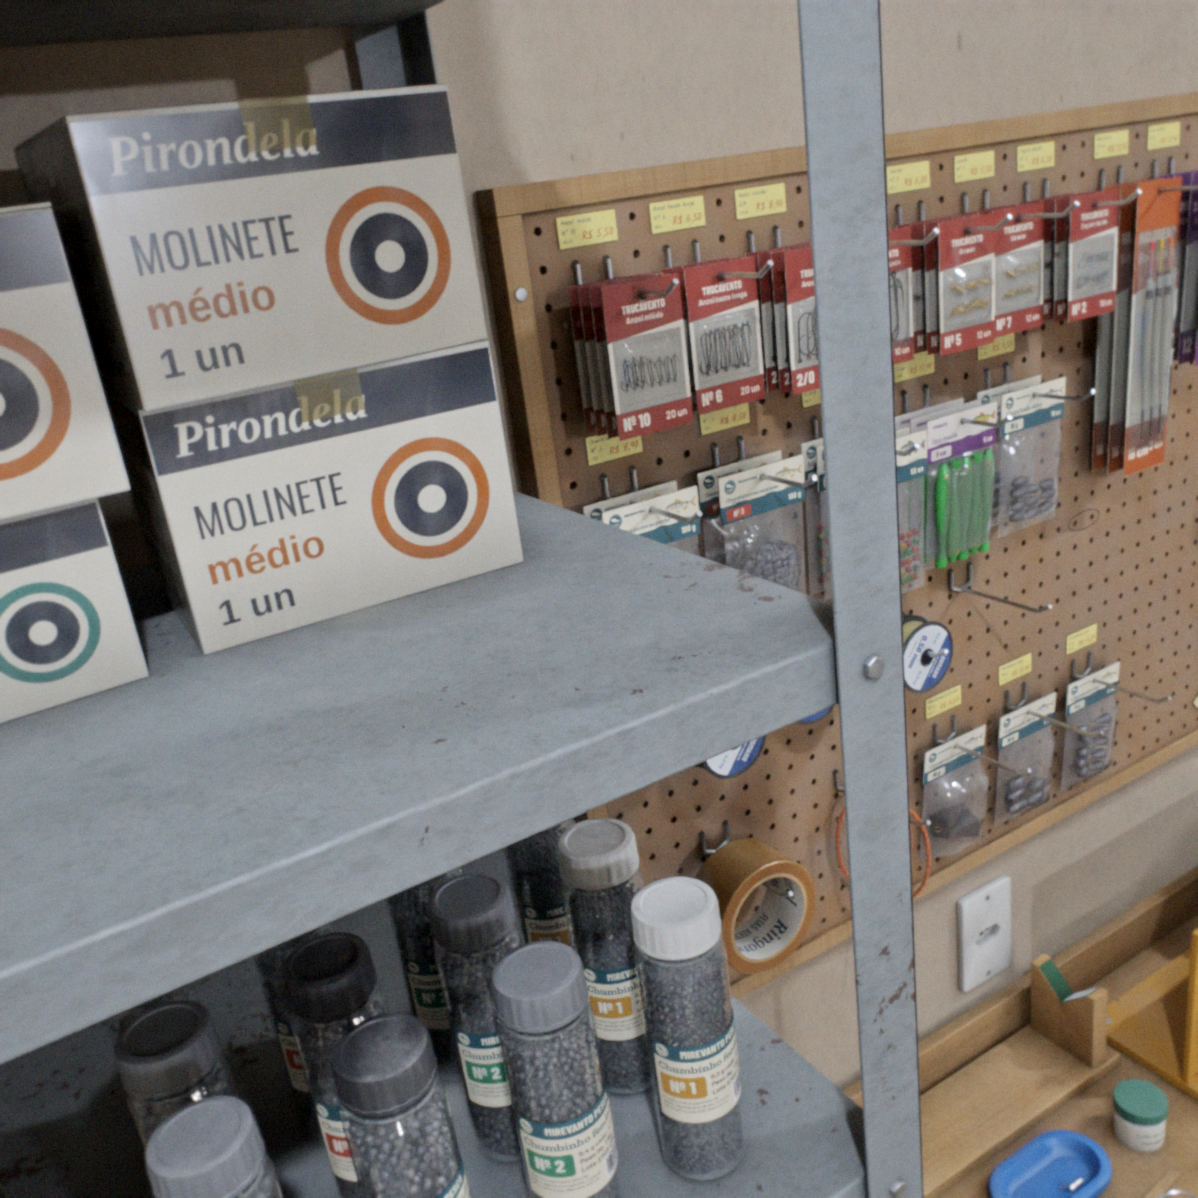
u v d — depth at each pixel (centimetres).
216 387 48.8
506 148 75.4
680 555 57.2
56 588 47.8
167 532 51.3
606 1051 60.5
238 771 41.0
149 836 37.4
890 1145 54.4
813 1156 56.1
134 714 47.1
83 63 61.9
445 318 54.0
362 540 54.7
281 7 57.8
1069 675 118.0
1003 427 97.7
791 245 84.5
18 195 61.8
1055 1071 121.0
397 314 52.6
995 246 91.3
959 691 109.3
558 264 76.9
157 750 43.5
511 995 47.5
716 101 82.7
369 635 52.2
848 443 42.2
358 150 49.9
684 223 81.1
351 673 48.2
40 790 41.6
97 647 49.3
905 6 89.4
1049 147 98.0
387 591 56.0
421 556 56.4
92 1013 33.0
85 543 48.1
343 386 52.4
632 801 91.6
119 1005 33.3
